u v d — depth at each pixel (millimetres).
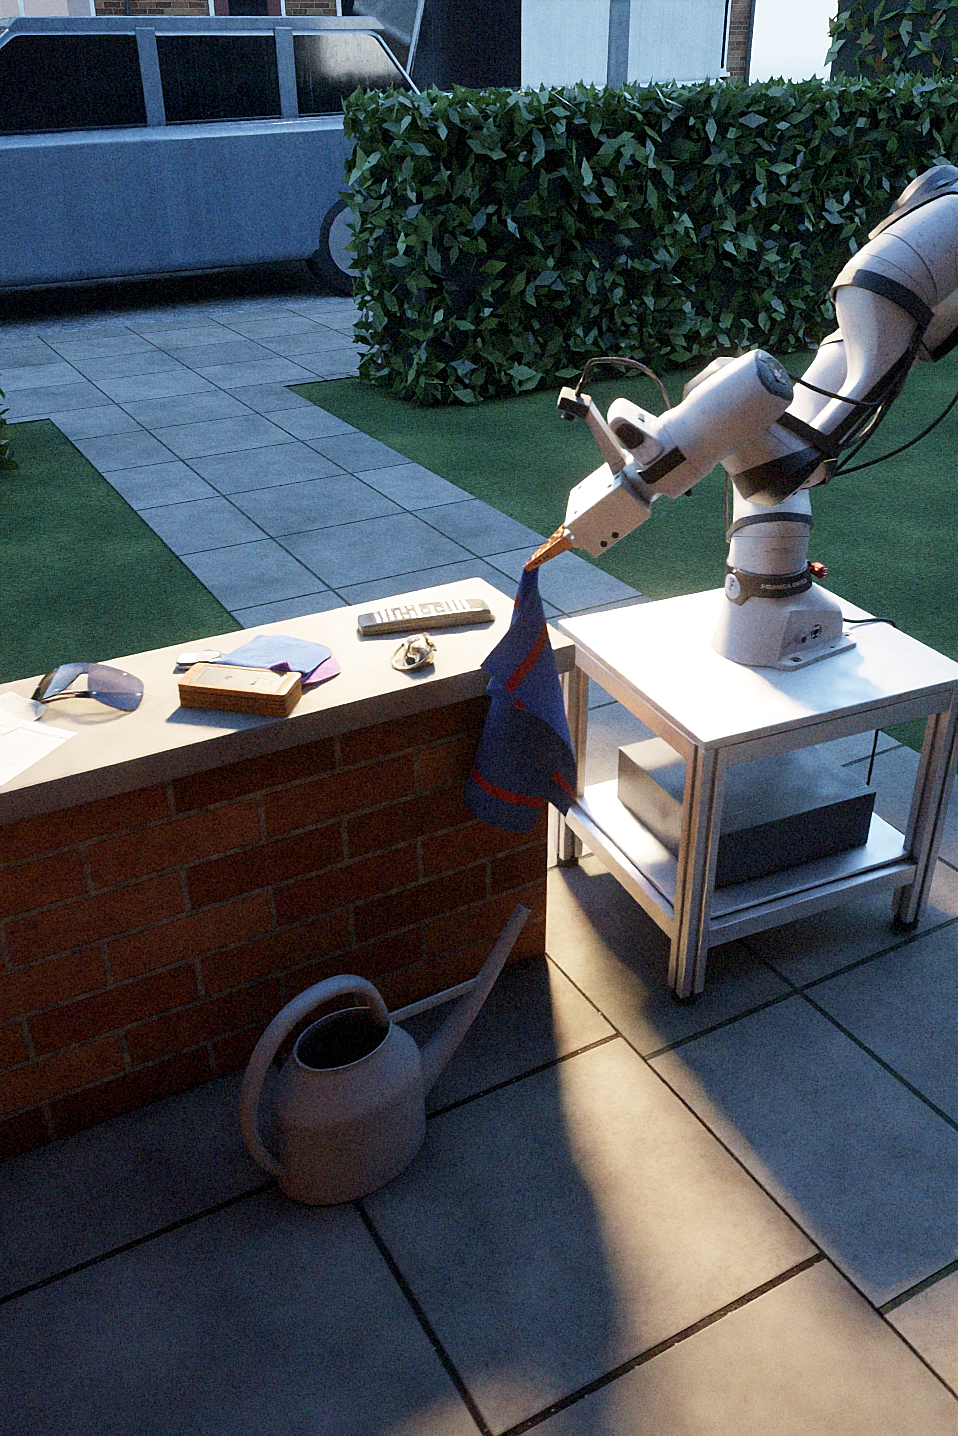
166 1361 1350
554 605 3168
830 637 1840
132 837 1484
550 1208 1522
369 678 1576
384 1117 1502
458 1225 1502
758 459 1419
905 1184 1548
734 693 1723
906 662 1803
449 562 3442
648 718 1741
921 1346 1356
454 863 1768
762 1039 1777
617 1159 1588
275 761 1539
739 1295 1414
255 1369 1340
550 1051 1760
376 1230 1499
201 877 1559
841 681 1752
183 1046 1664
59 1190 1555
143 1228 1503
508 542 3576
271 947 1666
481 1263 1454
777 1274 1437
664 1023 1808
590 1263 1453
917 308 1406
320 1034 1562
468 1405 1305
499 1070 1729
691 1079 1710
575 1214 1514
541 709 1558
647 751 2018
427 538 3613
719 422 1338
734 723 1647
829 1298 1408
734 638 1806
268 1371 1338
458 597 1805
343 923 1712
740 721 1652
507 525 3704
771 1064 1733
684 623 1934
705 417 1342
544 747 1662
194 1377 1333
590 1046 1771
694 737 1629
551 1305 1405
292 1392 1317
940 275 1401
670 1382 1322
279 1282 1435
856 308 1418
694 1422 1283
